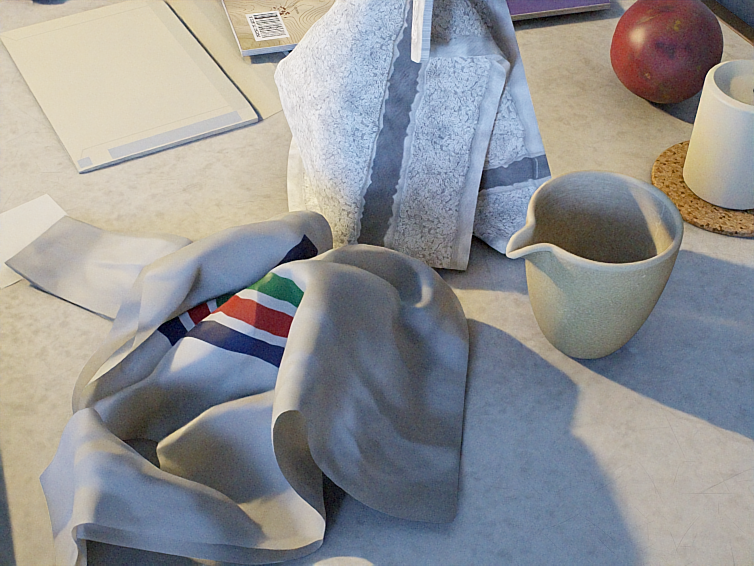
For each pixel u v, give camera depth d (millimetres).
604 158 730
